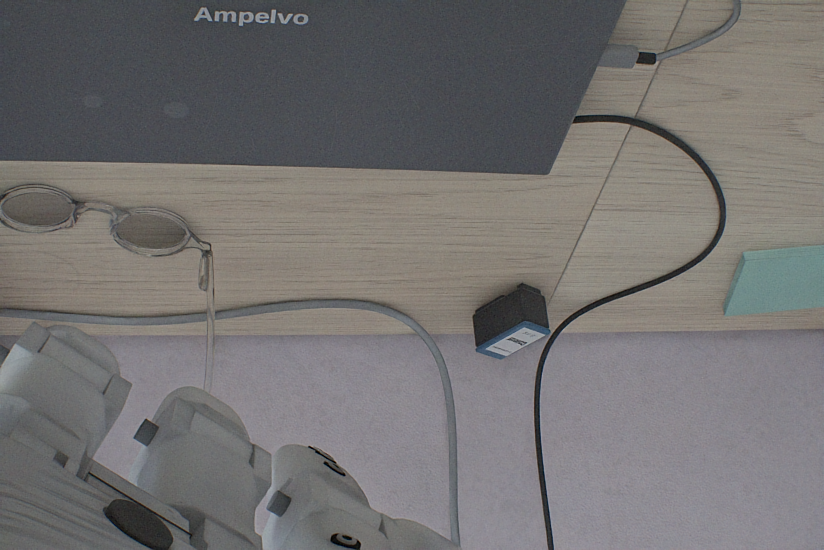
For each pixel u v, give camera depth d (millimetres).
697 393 859
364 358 841
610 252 755
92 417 124
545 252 749
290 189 668
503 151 608
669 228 734
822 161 680
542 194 691
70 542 74
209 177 652
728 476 829
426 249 736
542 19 522
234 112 564
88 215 675
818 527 816
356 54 534
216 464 133
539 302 781
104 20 500
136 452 784
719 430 846
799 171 688
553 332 815
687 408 852
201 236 704
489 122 586
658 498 814
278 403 816
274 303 781
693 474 826
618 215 717
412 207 694
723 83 610
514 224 718
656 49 583
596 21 525
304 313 796
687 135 649
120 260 720
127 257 718
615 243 746
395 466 803
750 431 849
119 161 590
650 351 872
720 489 823
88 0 488
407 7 509
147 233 696
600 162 667
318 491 150
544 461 818
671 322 848
